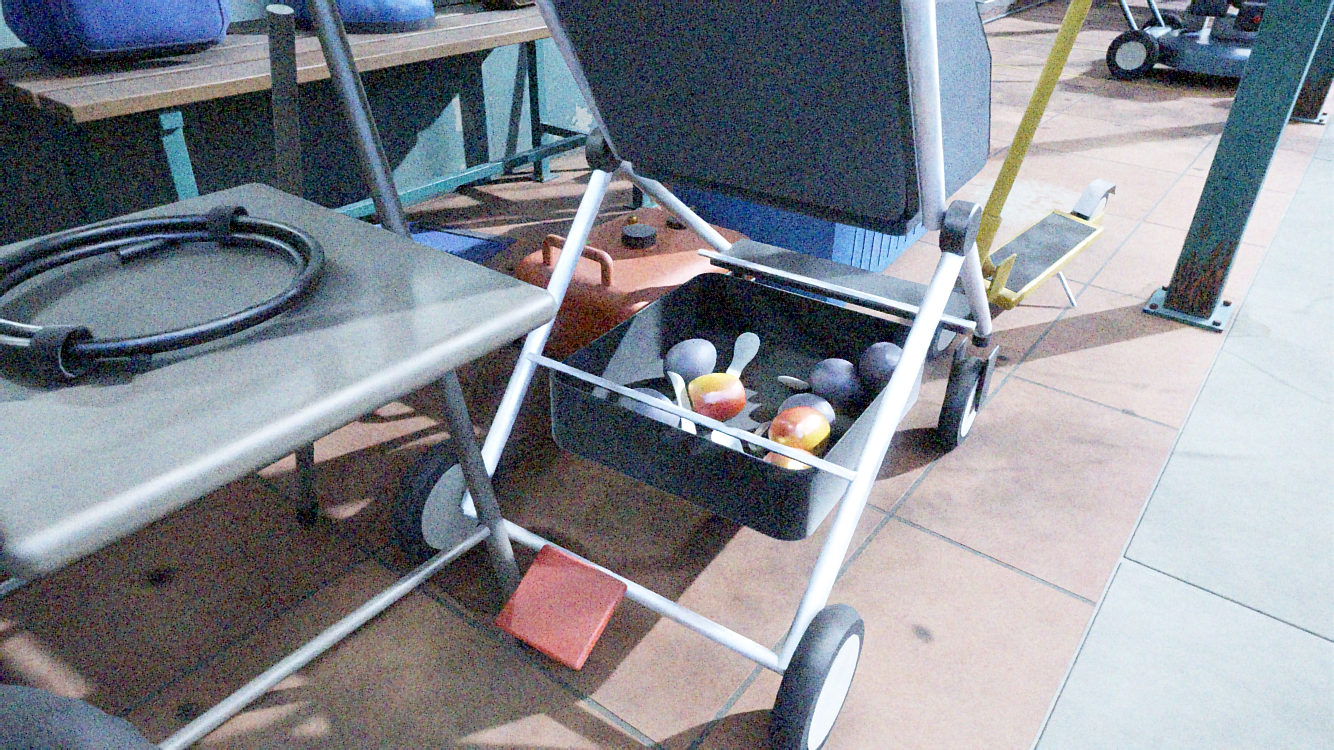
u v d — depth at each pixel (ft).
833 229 5.020
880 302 3.804
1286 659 3.107
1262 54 4.671
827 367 3.529
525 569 3.388
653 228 4.776
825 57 2.335
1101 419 4.397
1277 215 6.980
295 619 3.149
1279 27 4.587
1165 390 4.653
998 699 2.925
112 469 1.406
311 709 2.828
